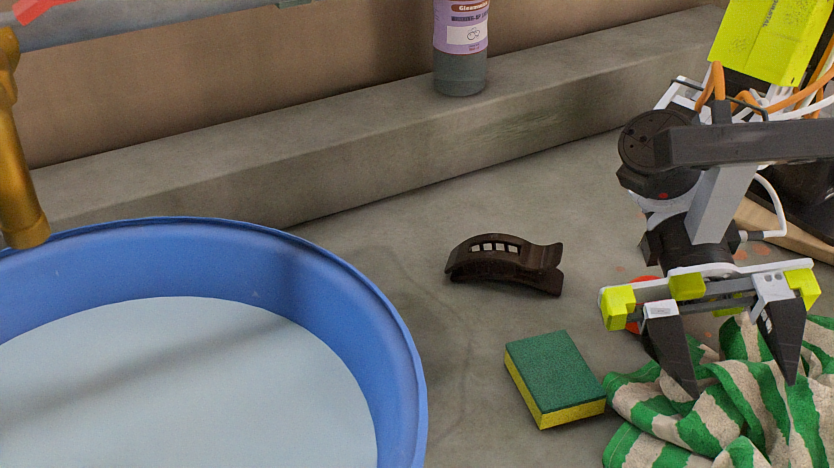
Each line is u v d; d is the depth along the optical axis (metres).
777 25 0.624
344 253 0.829
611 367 0.699
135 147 0.829
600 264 0.811
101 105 0.818
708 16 1.088
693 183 0.613
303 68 0.903
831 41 0.640
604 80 0.968
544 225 0.864
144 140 0.860
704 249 0.612
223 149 0.824
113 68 0.803
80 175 0.788
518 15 1.006
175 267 0.632
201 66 0.845
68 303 0.622
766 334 0.595
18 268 0.597
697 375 0.609
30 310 0.609
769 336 0.590
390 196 0.911
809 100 0.653
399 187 0.907
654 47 1.010
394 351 0.519
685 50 1.008
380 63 0.948
